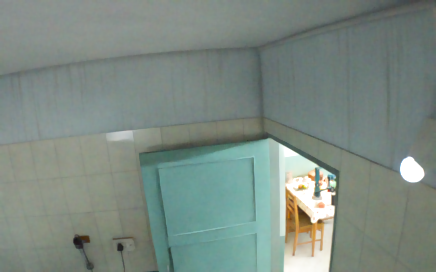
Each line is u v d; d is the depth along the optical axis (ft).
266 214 7.242
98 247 6.980
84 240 6.833
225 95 6.890
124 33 3.399
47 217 6.572
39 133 6.196
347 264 3.785
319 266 11.564
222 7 2.559
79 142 6.413
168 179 6.504
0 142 6.015
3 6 1.489
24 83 5.903
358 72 3.268
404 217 2.645
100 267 7.096
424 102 2.306
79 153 6.460
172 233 6.772
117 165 6.691
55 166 6.395
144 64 6.399
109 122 6.492
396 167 2.779
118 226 6.977
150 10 2.413
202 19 3.062
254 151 6.840
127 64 6.324
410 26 2.312
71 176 6.518
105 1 1.931
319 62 4.162
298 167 15.521
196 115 6.851
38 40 2.864
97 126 6.453
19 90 5.906
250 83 6.948
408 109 2.528
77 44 3.668
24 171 6.252
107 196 6.782
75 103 6.252
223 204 6.920
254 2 2.425
